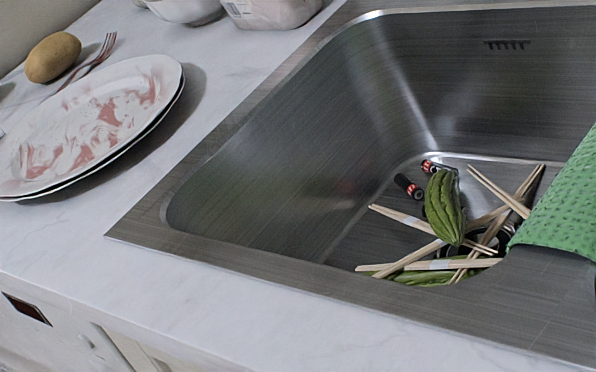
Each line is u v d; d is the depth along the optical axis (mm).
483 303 559
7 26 1414
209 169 887
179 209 863
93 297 773
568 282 542
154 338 709
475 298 566
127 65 1123
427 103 1019
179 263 756
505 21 874
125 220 850
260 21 1073
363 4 1008
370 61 1010
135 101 1052
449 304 571
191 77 1070
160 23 1281
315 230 985
